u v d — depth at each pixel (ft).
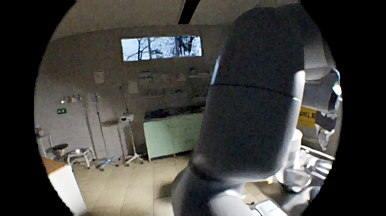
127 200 5.695
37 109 8.562
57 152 9.286
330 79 1.281
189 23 9.863
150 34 10.022
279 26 0.386
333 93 1.201
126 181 7.158
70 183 4.088
